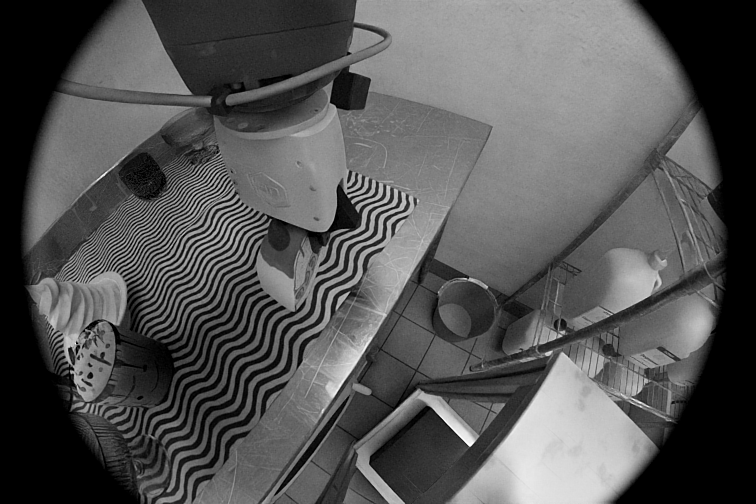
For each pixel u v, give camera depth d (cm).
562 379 17.6
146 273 29.2
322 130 13.1
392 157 43.0
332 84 17.5
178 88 43.3
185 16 5.3
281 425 19.5
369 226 33.6
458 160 42.5
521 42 37.3
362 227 33.5
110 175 35.2
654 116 29.2
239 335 24.7
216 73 7.6
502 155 60.0
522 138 53.1
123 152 38.5
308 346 24.3
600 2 22.8
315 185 15.4
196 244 32.3
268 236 22.4
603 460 12.4
